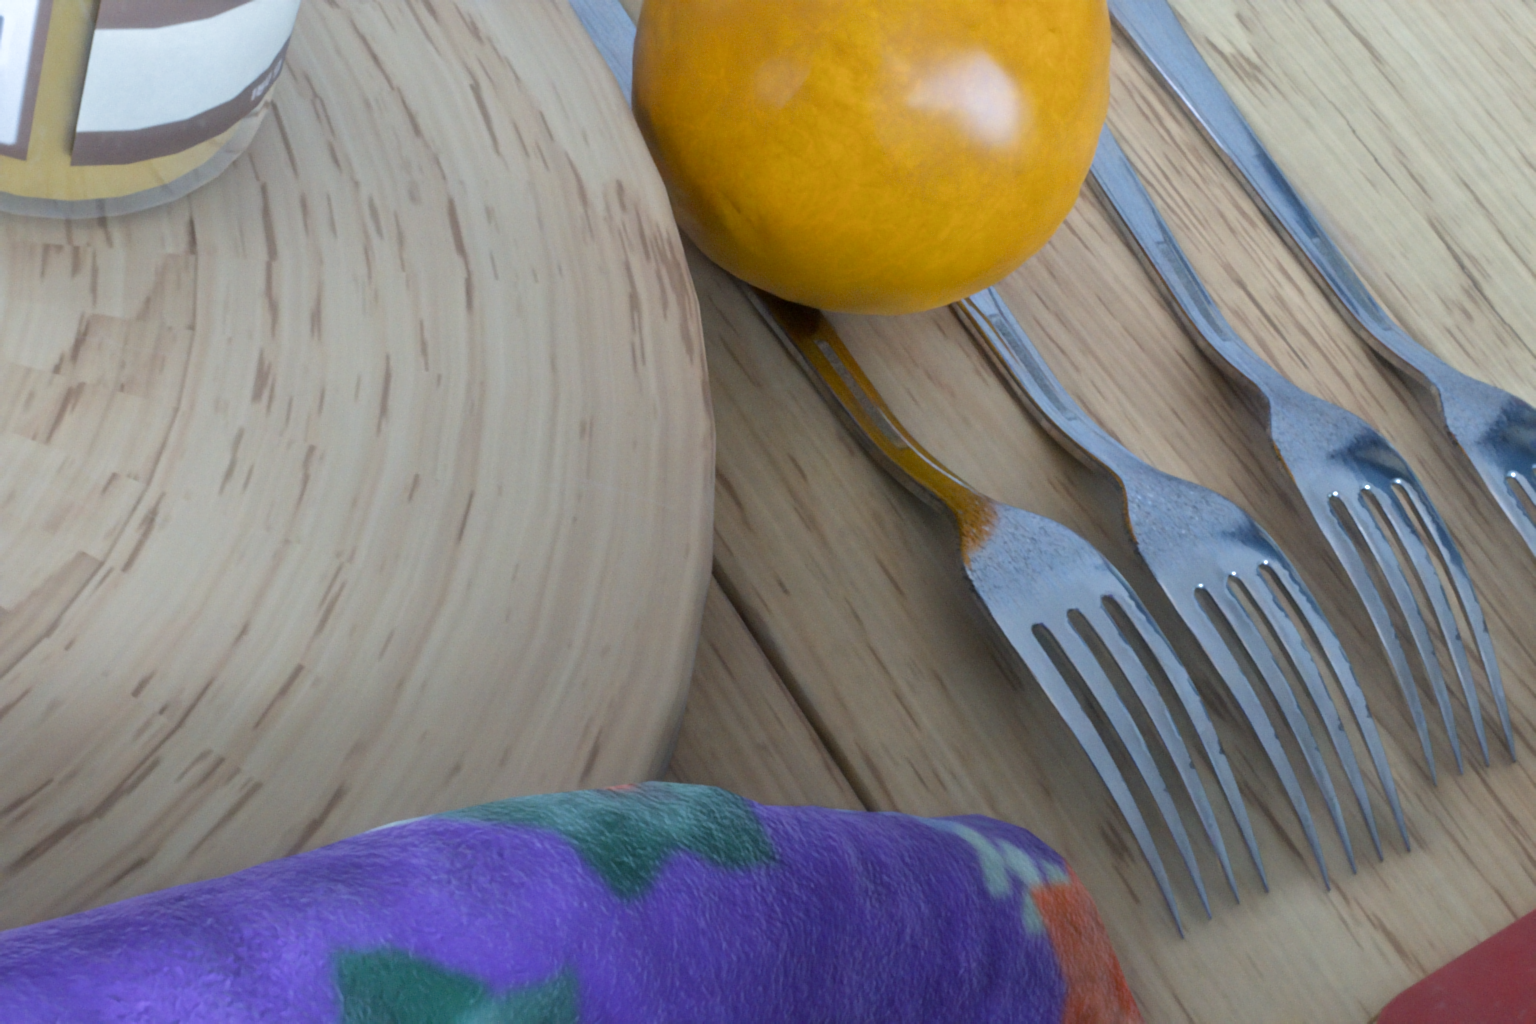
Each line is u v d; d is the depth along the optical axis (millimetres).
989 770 346
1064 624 349
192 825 260
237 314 303
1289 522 394
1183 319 412
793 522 361
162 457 287
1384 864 359
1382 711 377
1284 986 340
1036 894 309
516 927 243
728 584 352
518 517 299
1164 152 440
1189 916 342
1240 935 343
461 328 313
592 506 303
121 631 271
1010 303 403
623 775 282
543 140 338
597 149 340
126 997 218
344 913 235
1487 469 399
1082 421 387
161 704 268
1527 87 493
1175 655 354
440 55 342
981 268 362
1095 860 342
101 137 290
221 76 293
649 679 291
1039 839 322
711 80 347
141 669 269
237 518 285
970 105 342
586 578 297
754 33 343
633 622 295
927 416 382
